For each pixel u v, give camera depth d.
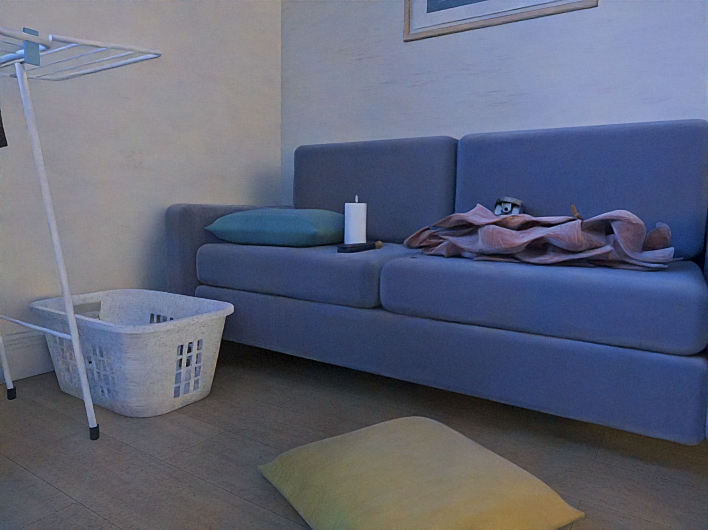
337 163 2.003
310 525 0.822
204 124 2.185
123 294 1.772
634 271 1.154
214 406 1.430
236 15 2.290
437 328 1.264
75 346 1.160
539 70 1.881
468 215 1.332
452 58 2.061
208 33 2.166
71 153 1.722
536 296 1.114
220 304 1.568
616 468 1.124
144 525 0.896
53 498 0.973
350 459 0.895
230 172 2.331
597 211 1.501
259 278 1.578
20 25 1.563
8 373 1.440
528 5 1.872
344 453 0.918
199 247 1.786
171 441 1.215
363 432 1.019
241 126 2.367
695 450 1.215
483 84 2.000
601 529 0.907
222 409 1.410
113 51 1.819
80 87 1.731
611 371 1.048
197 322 1.372
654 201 1.420
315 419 1.354
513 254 1.320
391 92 2.228
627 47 1.719
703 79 1.611
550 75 1.861
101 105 1.797
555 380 1.112
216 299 1.705
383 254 1.472
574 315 1.074
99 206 1.819
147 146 1.963
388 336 1.341
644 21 1.685
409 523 0.735
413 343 1.301
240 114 2.356
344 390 1.572
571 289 1.075
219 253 1.677
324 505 0.817
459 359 1.234
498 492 0.822
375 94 2.273
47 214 1.088
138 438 1.227
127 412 1.343
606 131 1.473
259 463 1.118
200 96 2.156
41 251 1.665
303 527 0.898
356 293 1.380
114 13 1.812
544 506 0.834
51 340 1.478
